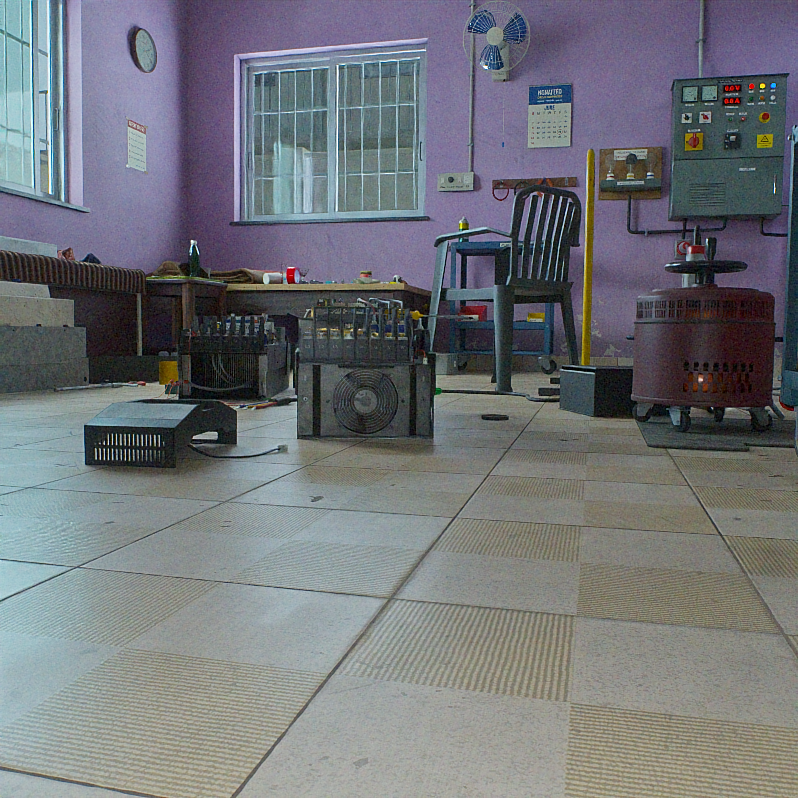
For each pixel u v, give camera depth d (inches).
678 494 43.37
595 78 192.93
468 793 14.67
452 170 203.33
